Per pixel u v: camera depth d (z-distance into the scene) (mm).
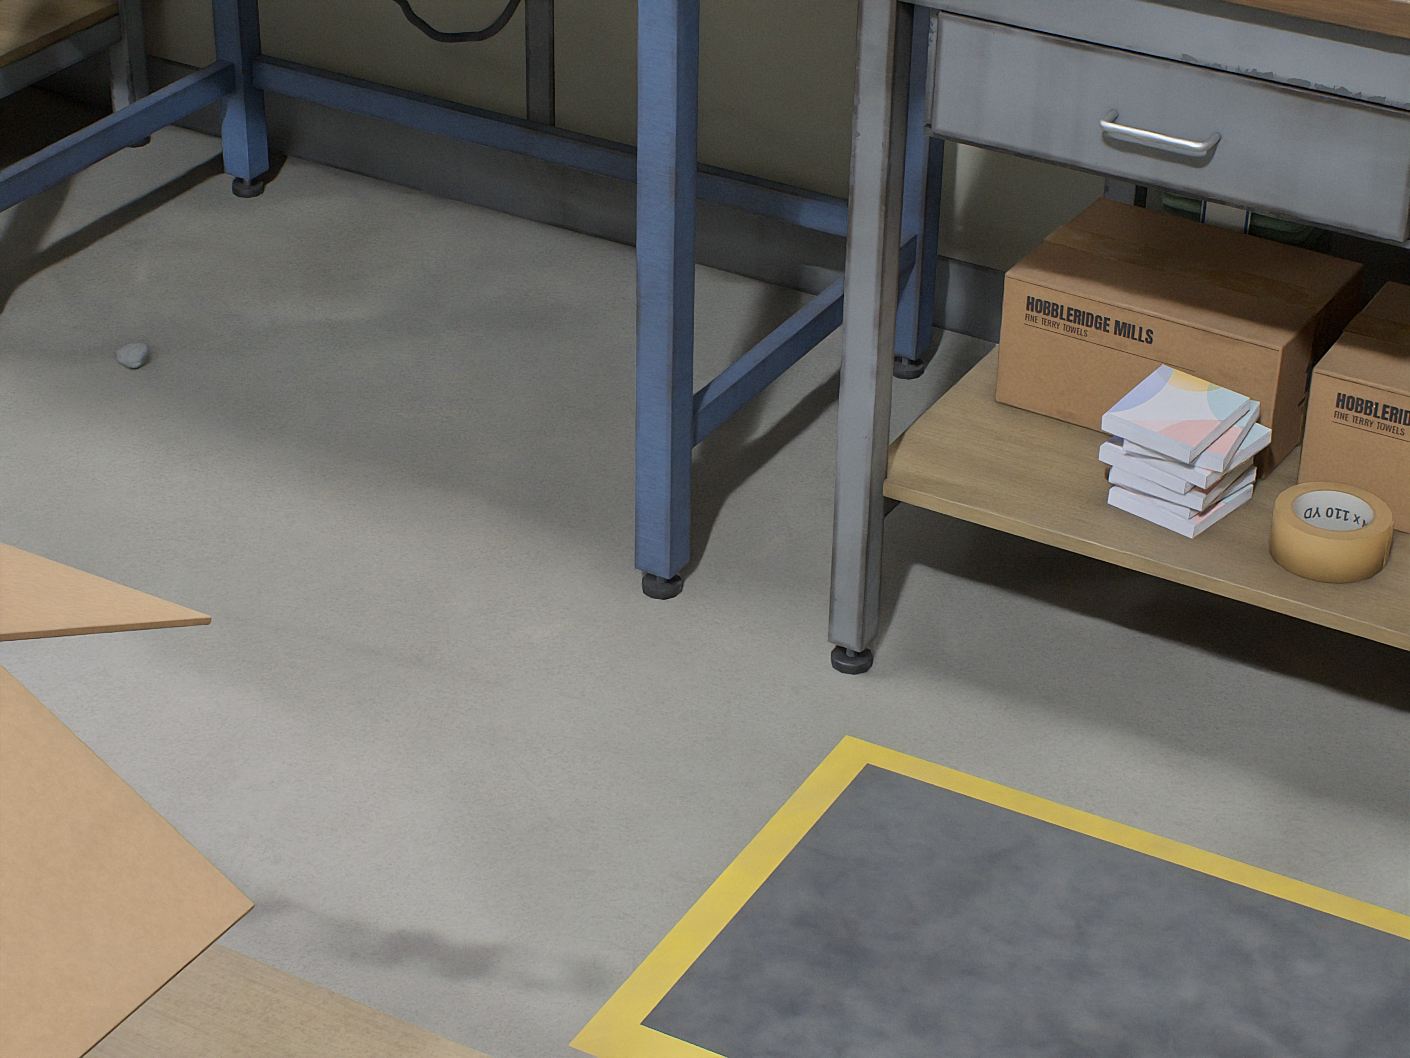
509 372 3555
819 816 2767
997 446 2965
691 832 2757
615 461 3370
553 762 2851
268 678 2969
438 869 2701
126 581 3124
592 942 2613
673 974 2564
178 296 3718
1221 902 2664
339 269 3795
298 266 3800
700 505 3287
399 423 3439
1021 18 2556
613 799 2800
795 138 3666
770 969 2570
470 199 3974
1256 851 2748
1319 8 2380
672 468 3021
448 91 3915
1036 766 2861
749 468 3362
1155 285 2948
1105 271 2974
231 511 3256
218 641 3027
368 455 3371
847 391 2834
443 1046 1523
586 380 3541
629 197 3835
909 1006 2530
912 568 3178
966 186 3571
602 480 3331
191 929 1132
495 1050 2485
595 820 2771
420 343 3618
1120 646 3050
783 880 2681
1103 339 2940
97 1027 1086
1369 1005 2543
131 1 4018
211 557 3170
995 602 3121
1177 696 2971
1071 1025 2513
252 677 2970
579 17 3751
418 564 3166
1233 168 2519
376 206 3966
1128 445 2804
